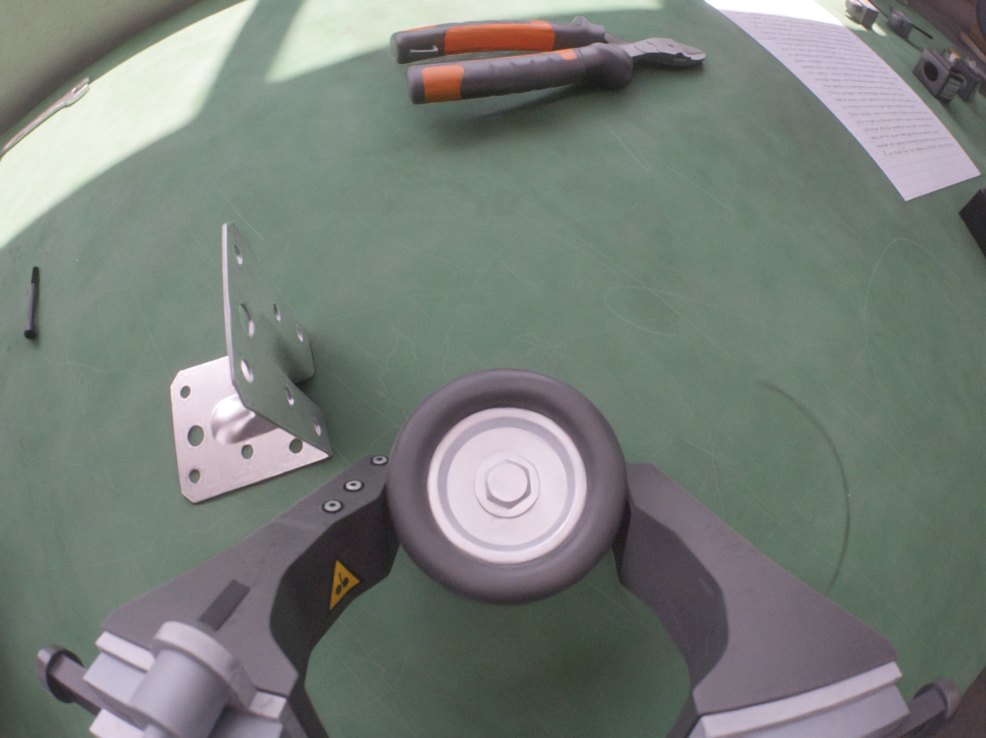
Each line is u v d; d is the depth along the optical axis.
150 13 0.314
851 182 0.214
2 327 0.186
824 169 0.216
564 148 0.214
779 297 0.184
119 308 0.186
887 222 0.204
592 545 0.107
